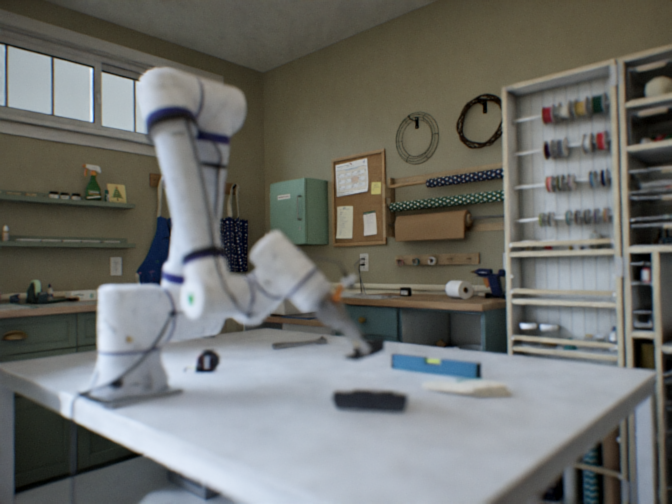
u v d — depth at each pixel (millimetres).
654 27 2244
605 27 2378
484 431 1063
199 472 1005
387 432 1067
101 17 3131
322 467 888
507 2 2700
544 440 1004
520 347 2096
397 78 3181
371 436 1044
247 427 1115
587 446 1119
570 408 1218
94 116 3153
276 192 3611
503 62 2713
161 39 3438
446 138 2943
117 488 1981
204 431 1093
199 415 1211
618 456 1881
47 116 2955
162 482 2030
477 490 789
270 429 1099
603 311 1984
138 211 3288
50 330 2468
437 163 2983
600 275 1992
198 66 3640
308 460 921
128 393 1326
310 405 1281
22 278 2798
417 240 2942
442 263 2938
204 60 3677
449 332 2852
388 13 3141
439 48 2978
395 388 1441
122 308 1347
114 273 3159
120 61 3271
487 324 2251
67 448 2501
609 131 1974
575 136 2058
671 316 1897
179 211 1228
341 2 2999
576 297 2052
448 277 2929
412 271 3096
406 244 3127
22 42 2871
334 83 3544
